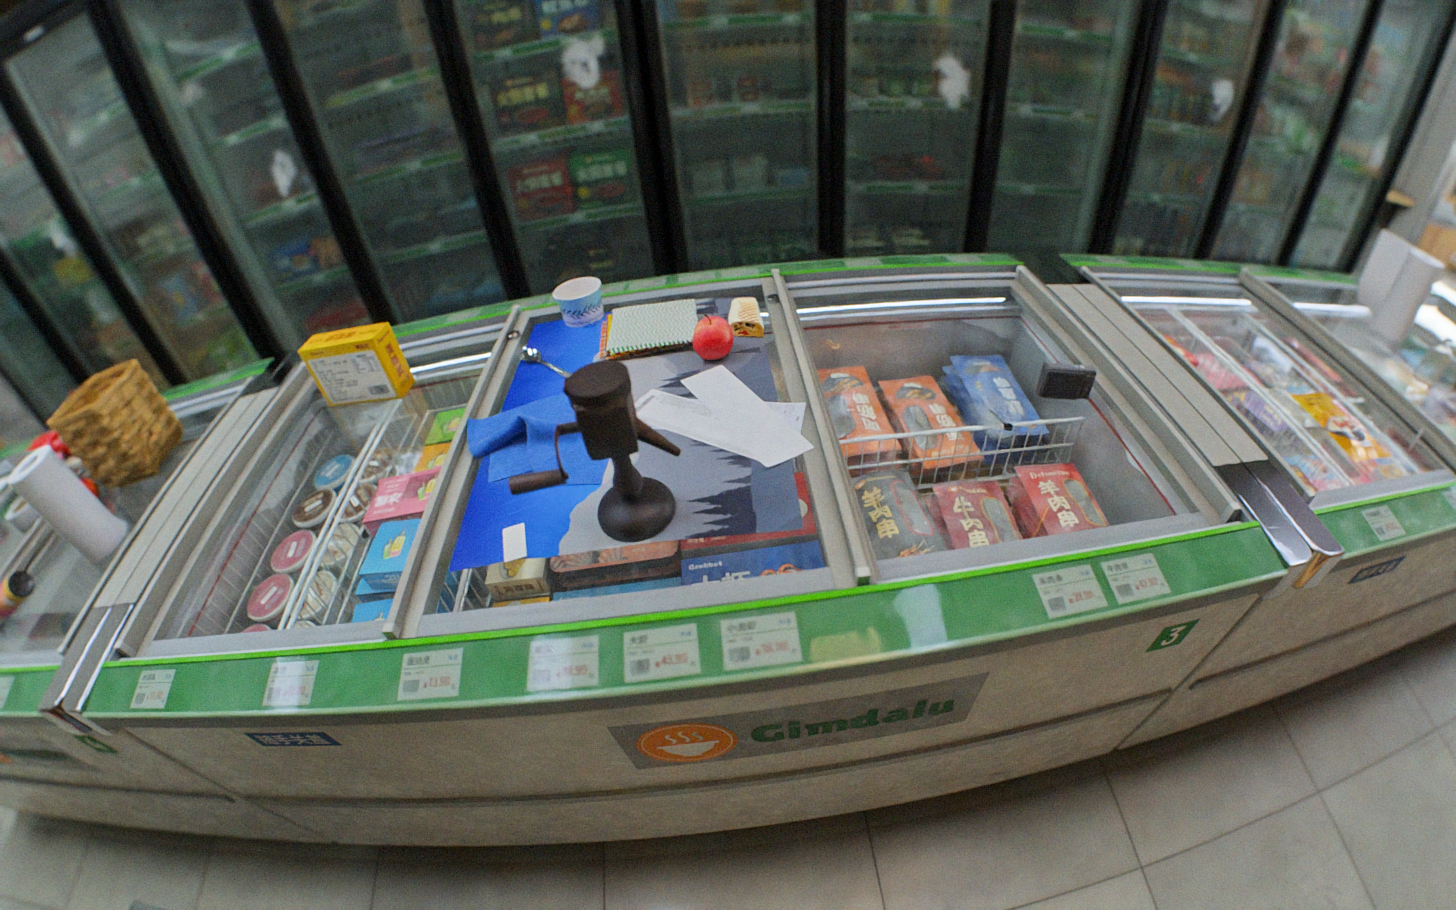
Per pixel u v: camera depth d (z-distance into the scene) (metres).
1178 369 0.946
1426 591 0.973
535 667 0.593
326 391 0.984
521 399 0.928
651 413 0.879
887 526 0.969
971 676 0.740
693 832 1.120
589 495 0.764
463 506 0.808
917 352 1.347
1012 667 0.742
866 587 0.646
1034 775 1.275
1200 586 0.638
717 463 0.797
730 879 1.148
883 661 0.605
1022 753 1.051
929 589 0.646
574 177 1.929
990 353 1.373
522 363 1.008
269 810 0.900
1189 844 1.116
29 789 0.807
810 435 0.832
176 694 0.547
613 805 0.937
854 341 1.303
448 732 0.672
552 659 0.599
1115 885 1.079
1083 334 1.021
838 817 1.238
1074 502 0.995
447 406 1.215
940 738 0.896
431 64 1.523
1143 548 0.671
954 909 1.084
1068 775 1.267
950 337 1.326
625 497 0.703
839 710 0.751
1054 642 0.711
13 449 1.035
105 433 0.782
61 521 0.657
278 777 0.757
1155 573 0.650
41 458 0.610
